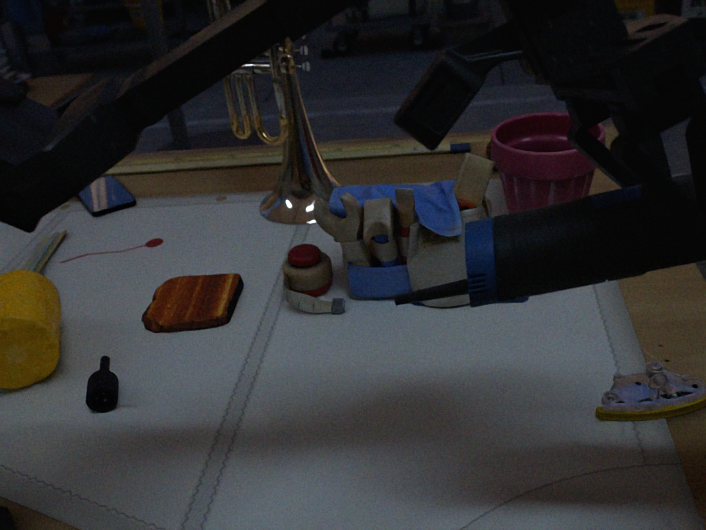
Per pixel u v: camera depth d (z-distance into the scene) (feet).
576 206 1.391
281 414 2.402
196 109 14.234
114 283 3.263
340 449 2.237
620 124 1.192
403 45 16.639
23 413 2.551
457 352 2.579
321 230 3.482
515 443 2.180
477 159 2.709
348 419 2.347
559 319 2.679
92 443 2.381
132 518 2.093
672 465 2.045
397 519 1.989
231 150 4.534
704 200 1.247
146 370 2.687
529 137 3.339
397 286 2.841
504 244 1.388
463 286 1.498
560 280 1.386
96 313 3.063
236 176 4.163
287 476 2.166
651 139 1.439
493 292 1.417
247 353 2.709
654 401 2.223
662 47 1.066
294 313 2.902
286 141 3.554
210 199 3.927
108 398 2.501
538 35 1.255
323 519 2.016
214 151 4.551
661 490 1.976
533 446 2.162
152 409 2.494
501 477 2.075
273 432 2.333
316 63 16.137
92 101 1.278
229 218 3.702
